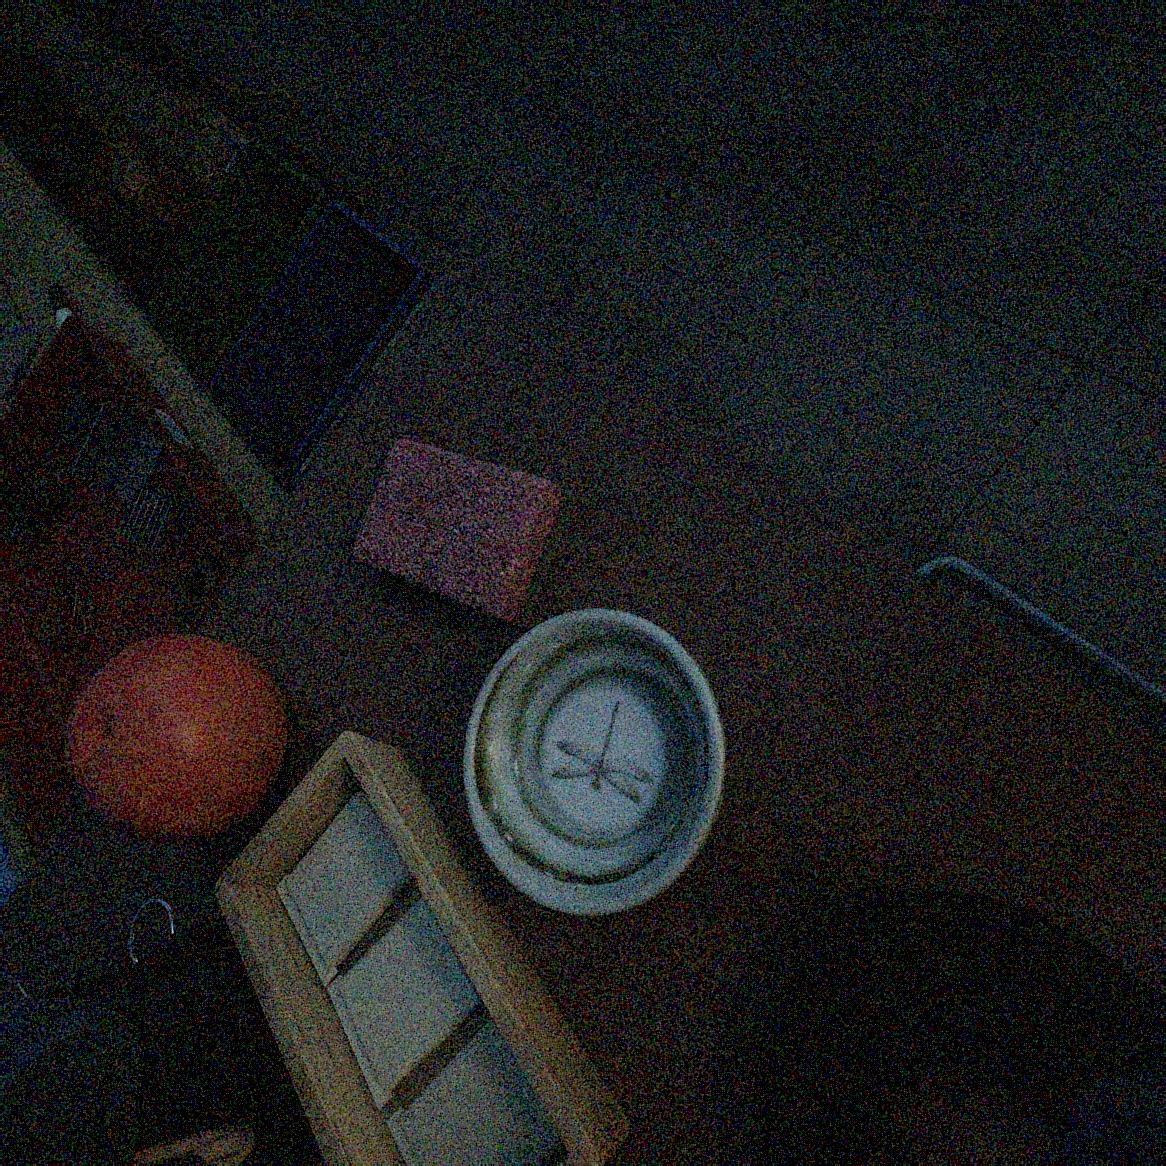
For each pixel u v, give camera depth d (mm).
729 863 264
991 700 238
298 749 371
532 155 1705
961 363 1168
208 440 726
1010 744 233
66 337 803
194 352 1790
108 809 317
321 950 318
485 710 298
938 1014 218
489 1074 271
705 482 301
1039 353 1120
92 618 736
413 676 348
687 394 1381
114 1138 82
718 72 1512
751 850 261
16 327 958
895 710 250
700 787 259
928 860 236
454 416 372
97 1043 78
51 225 995
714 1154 246
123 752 315
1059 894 219
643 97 1590
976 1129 216
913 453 1172
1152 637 980
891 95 1325
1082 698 227
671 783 270
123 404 807
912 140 1288
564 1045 264
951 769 239
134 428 770
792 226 1360
